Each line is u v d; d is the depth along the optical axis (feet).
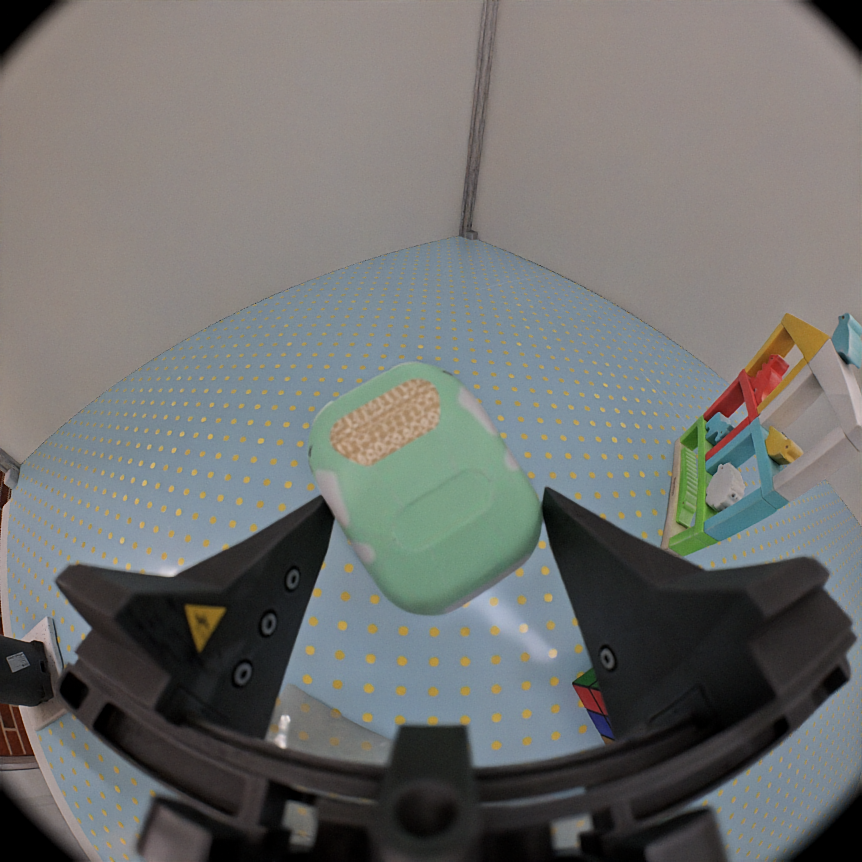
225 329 1.147
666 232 1.057
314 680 0.454
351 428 0.302
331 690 0.445
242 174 0.836
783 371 0.447
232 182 0.831
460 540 0.257
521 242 1.725
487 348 1.121
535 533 0.284
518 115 1.159
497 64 0.975
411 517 0.258
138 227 0.663
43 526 0.482
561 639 0.530
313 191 1.109
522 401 0.960
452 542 0.256
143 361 0.985
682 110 0.607
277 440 0.810
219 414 0.853
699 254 0.989
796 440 0.921
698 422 0.767
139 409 0.840
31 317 0.460
